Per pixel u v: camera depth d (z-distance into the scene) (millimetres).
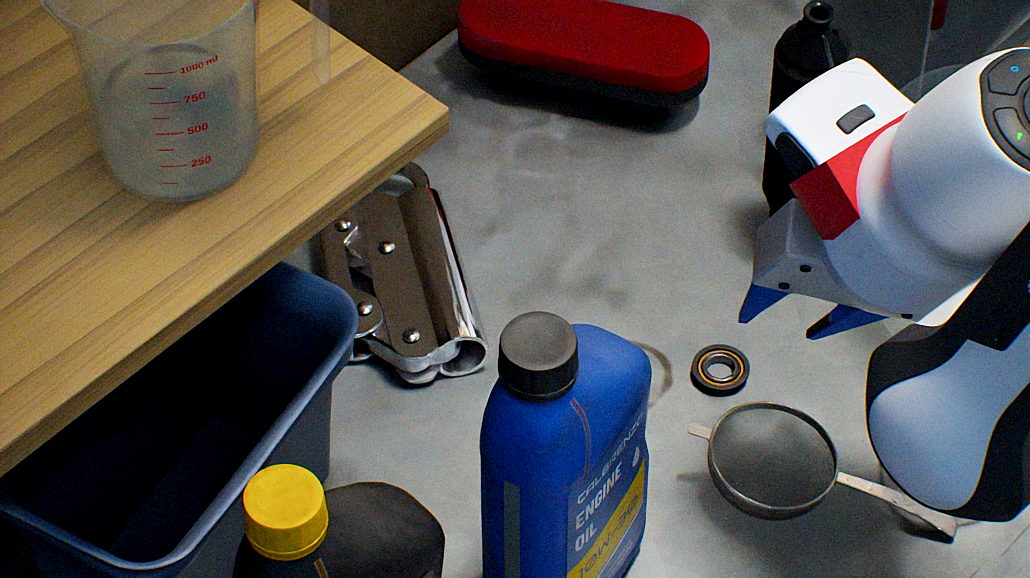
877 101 1412
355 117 1397
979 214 1290
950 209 1300
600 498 1461
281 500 1307
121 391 1530
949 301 1298
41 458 1481
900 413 1268
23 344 1302
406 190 1758
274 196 1363
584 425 1402
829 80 1416
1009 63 1279
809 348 1674
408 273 1674
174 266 1333
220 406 1626
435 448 1626
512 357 1362
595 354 1432
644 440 1506
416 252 1682
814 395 1650
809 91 1411
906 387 1263
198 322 1331
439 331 1641
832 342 1677
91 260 1336
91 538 1552
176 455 1613
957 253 1328
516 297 1700
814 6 1599
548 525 1435
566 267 1716
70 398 1282
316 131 1391
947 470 1261
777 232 1453
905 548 1578
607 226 1738
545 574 1468
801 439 1629
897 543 1580
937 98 1302
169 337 1318
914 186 1314
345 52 1427
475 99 1810
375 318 1653
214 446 1621
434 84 1819
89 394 1292
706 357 1659
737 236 1732
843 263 1398
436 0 1820
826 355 1670
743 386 1655
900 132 1332
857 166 1376
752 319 1689
